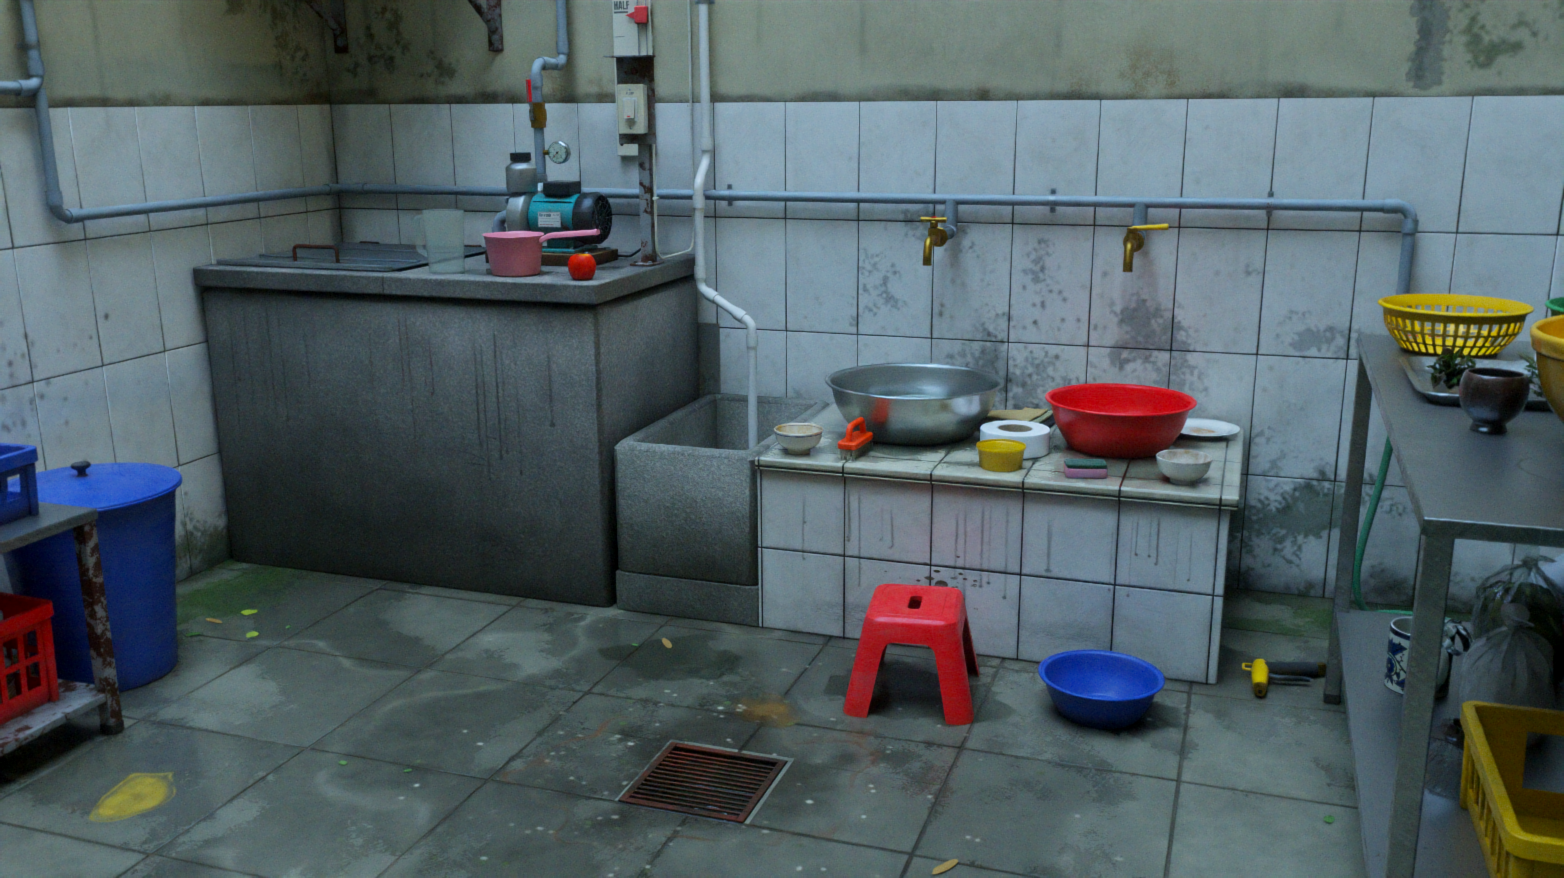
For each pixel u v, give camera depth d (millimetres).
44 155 3035
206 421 3612
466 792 2474
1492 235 3071
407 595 3457
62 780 2533
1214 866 2220
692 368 3738
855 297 3600
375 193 3973
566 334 3208
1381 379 2228
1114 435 3026
